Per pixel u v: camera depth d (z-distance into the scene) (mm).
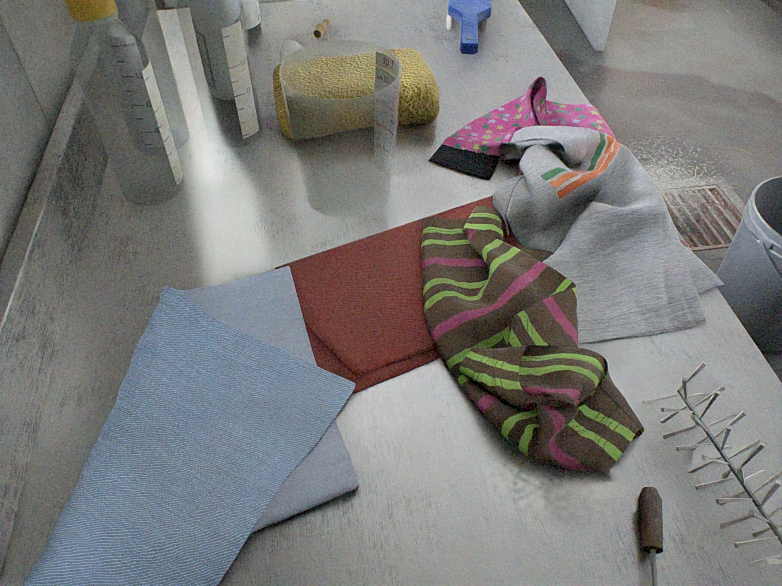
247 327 529
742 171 2167
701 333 526
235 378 492
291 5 972
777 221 1641
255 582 390
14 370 438
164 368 484
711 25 2954
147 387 470
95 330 529
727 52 2768
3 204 505
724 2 3137
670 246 571
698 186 2115
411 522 417
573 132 666
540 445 429
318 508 423
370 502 426
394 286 558
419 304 544
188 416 465
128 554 386
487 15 872
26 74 573
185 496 422
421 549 404
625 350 514
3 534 399
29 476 438
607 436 446
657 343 519
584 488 433
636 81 2588
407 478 438
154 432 450
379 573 394
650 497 411
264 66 839
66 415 472
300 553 403
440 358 509
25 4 584
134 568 382
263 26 922
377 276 567
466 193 653
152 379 475
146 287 562
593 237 573
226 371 497
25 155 553
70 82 679
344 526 415
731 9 3080
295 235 609
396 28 916
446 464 445
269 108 767
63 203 556
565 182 583
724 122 2379
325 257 585
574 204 623
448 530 413
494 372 472
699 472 440
